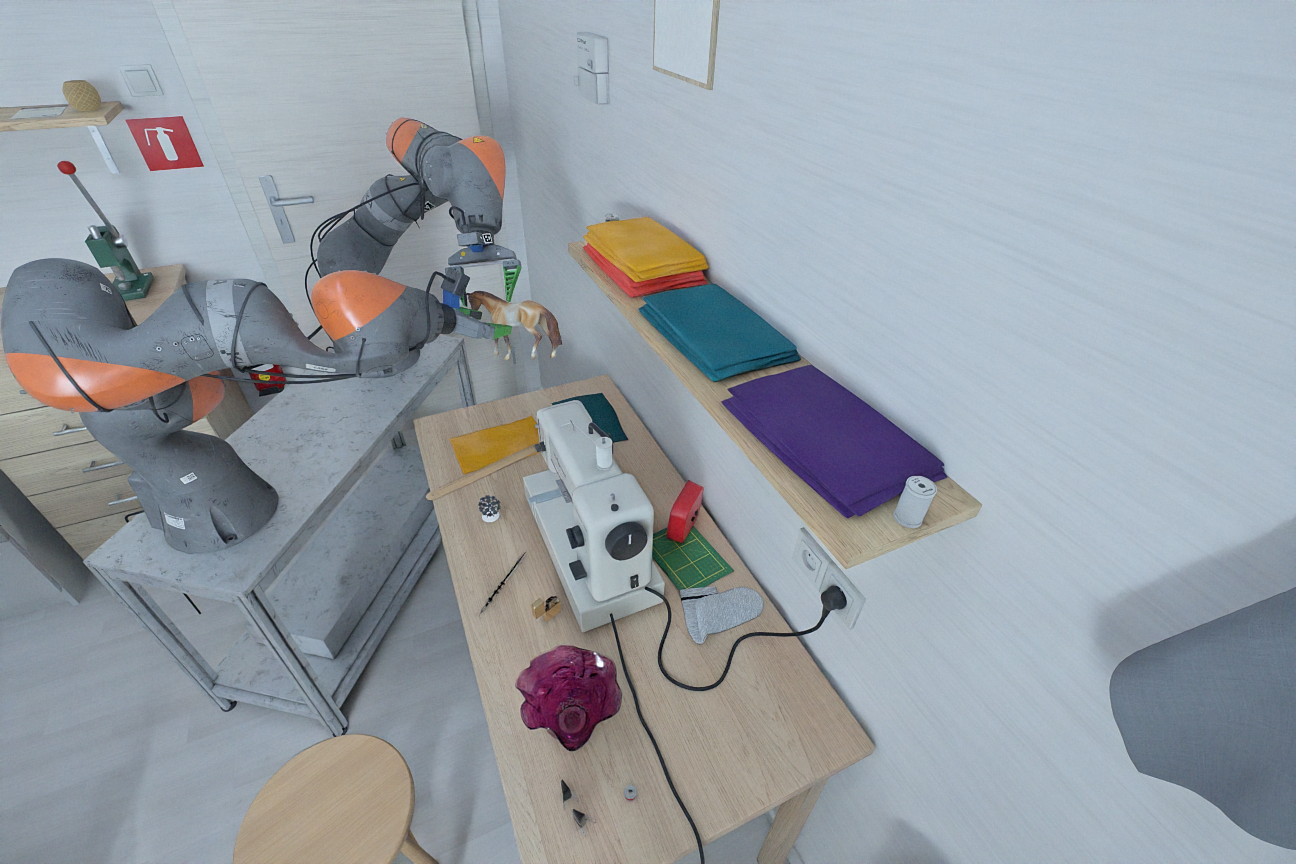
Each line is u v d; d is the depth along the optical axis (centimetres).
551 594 124.5
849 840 122.4
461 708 180.7
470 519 140.3
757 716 105.5
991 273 62.3
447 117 213.7
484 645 115.2
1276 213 41.6
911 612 87.2
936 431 74.4
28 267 81.4
